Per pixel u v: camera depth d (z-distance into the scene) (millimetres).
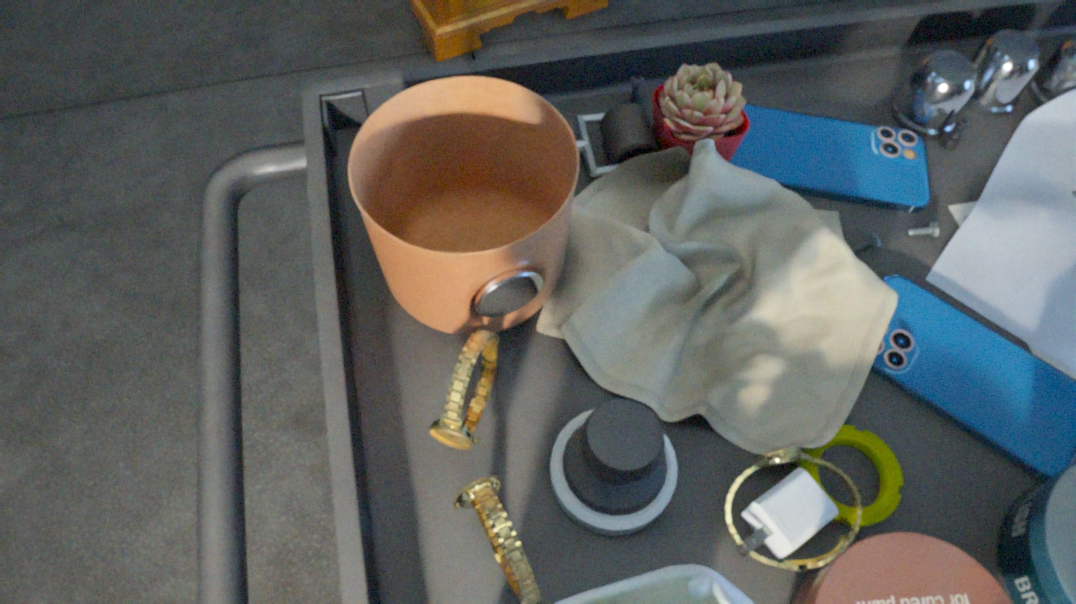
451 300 405
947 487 417
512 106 434
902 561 349
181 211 1539
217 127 1655
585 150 511
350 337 453
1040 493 378
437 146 464
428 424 431
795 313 469
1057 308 477
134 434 1297
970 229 500
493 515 336
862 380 444
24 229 1510
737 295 472
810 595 350
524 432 430
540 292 435
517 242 368
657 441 358
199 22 1828
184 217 1531
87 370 1356
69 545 1198
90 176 1582
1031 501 386
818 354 457
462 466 419
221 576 361
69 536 1206
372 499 408
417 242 492
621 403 367
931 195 523
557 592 387
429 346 456
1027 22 600
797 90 571
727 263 484
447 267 376
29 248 1487
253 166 493
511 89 425
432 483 414
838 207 515
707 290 454
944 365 447
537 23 1842
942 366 447
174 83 1722
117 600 1158
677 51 550
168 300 1433
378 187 442
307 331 1406
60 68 1745
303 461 1281
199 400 410
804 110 560
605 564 394
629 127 503
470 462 421
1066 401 436
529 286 413
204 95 1704
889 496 406
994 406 434
